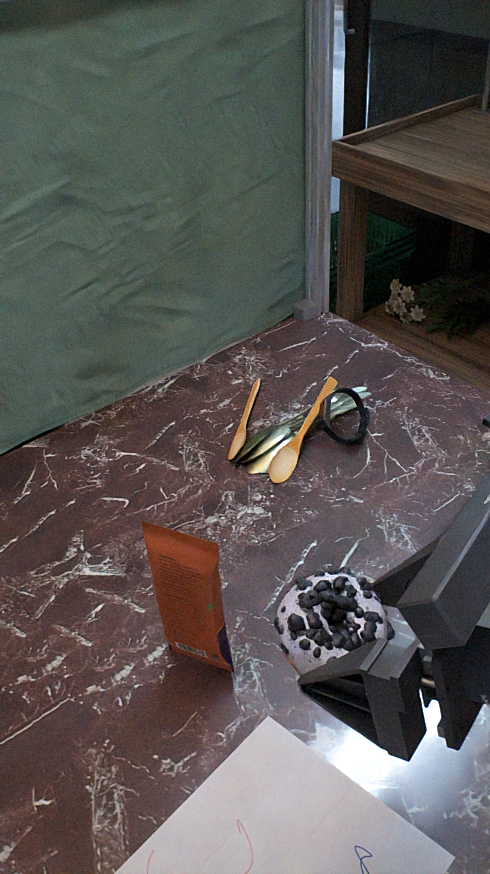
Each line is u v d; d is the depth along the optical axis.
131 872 0.652
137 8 0.927
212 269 1.204
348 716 0.476
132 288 1.126
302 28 1.102
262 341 1.306
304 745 0.737
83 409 1.160
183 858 0.660
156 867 0.655
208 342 1.266
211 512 0.992
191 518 0.985
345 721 0.473
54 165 0.953
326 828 0.675
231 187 1.148
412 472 1.035
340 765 0.720
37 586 0.907
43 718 0.771
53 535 0.971
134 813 0.692
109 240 1.061
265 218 1.222
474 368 2.241
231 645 0.831
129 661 0.821
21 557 0.944
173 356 1.237
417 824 0.674
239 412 1.154
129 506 1.007
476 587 0.394
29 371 1.072
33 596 0.895
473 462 1.045
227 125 1.091
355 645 0.511
